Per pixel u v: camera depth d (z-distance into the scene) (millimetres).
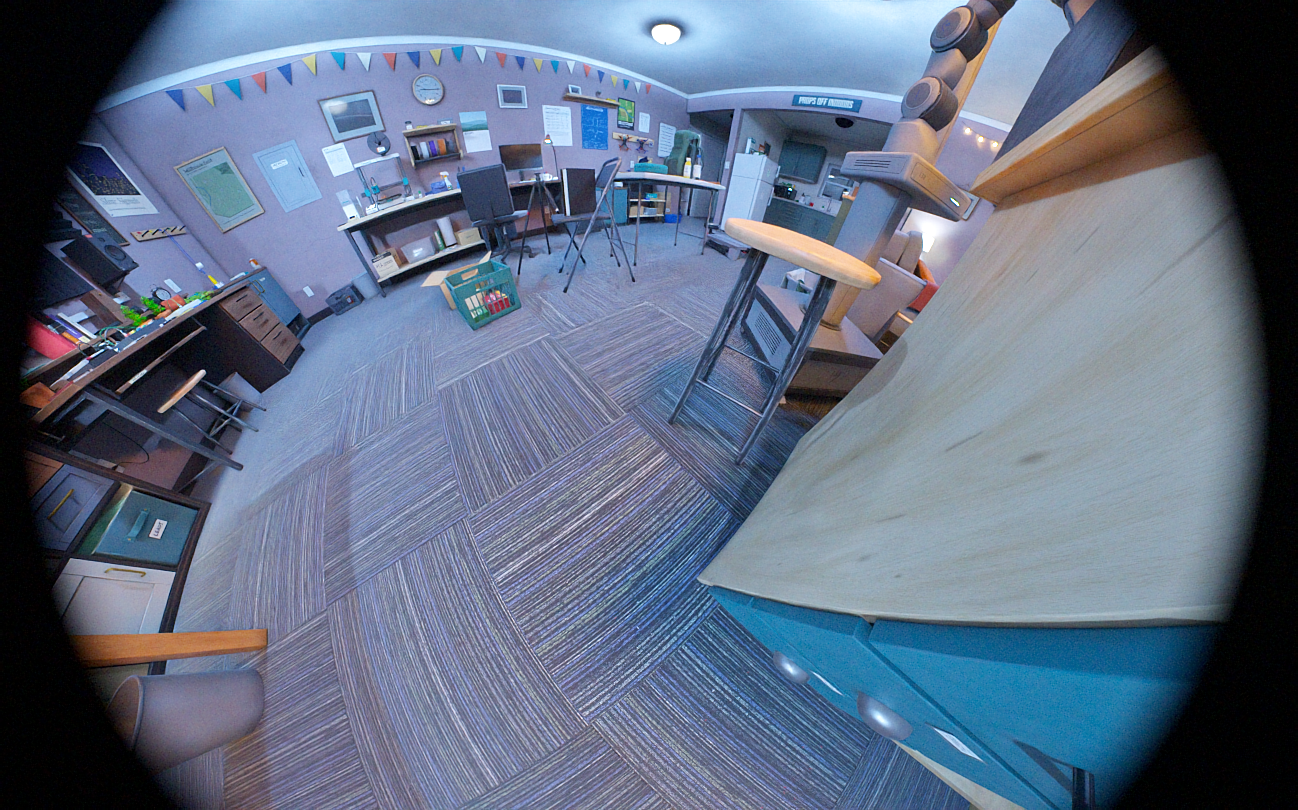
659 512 571
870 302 930
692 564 485
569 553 485
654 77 1741
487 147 1564
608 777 160
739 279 382
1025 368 59
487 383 827
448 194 1372
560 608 399
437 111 999
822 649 122
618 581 453
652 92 1980
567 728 224
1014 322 76
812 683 205
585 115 1870
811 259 240
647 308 1260
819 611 128
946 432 120
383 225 1375
